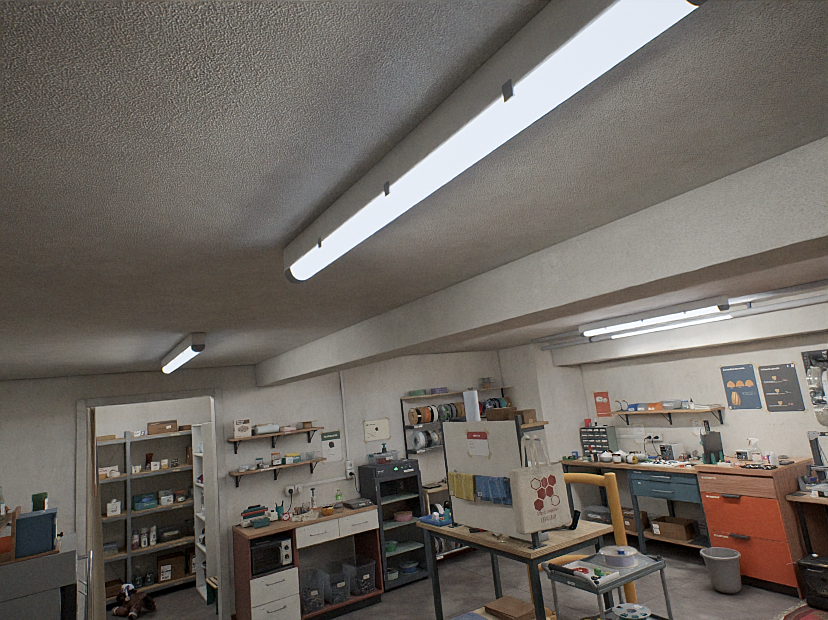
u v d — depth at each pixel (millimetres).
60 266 1555
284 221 1377
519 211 1501
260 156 1017
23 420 4228
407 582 5216
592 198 1462
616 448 6158
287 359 4412
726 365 5243
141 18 649
